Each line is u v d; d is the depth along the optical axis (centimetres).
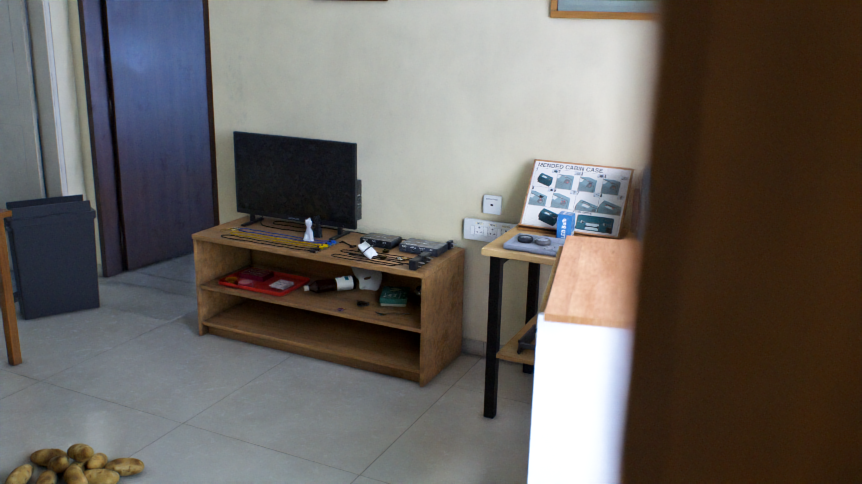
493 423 342.4
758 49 21.3
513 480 301.1
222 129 444.6
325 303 396.8
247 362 395.7
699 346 23.9
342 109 409.0
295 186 414.4
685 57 23.1
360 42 395.5
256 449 318.3
